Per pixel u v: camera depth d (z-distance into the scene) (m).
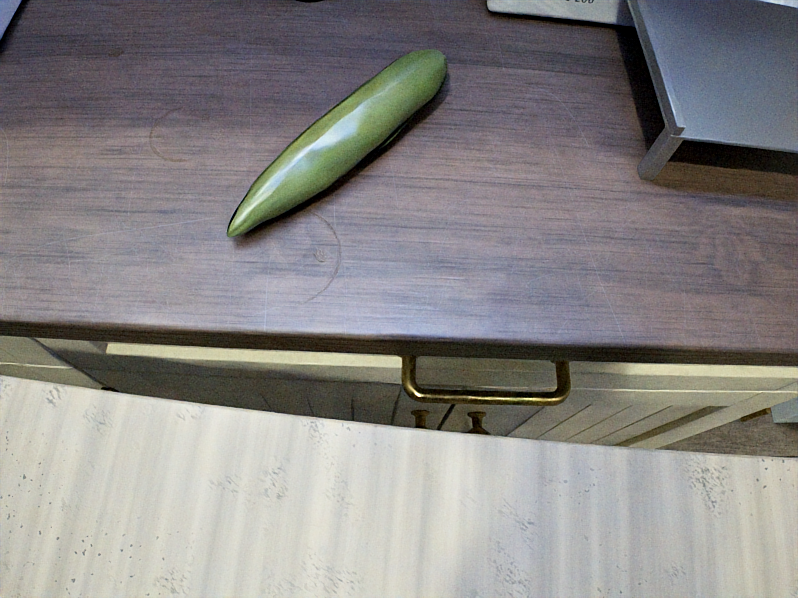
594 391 0.512
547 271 0.307
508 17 0.399
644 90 0.375
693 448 1.170
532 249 0.312
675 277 0.310
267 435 0.246
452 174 0.332
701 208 0.333
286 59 0.366
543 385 0.494
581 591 0.225
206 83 0.354
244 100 0.349
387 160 0.333
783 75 0.325
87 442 0.239
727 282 0.311
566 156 0.343
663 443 0.784
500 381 0.484
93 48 0.365
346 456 0.244
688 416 0.648
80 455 0.236
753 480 0.248
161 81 0.353
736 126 0.301
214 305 0.287
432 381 0.487
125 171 0.320
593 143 0.350
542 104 0.362
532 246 0.313
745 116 0.305
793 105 0.314
